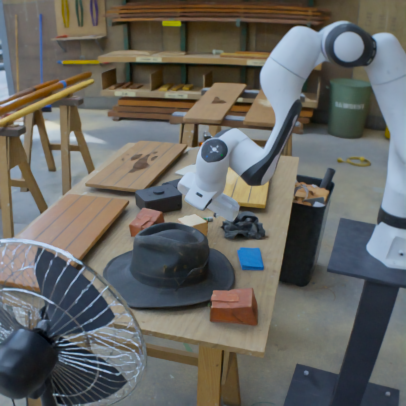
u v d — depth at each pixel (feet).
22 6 18.333
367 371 4.783
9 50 19.614
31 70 19.791
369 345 4.618
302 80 3.544
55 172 13.232
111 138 15.903
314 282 8.045
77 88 11.386
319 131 16.118
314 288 7.893
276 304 7.557
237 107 16.290
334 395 5.154
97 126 17.356
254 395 5.906
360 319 4.524
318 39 3.366
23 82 20.231
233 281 3.921
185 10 15.685
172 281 3.780
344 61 3.189
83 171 13.195
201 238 3.932
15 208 11.204
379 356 6.360
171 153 6.564
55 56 19.083
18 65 19.864
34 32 18.798
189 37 16.903
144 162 6.269
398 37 14.346
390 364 6.202
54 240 4.470
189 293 3.763
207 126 16.836
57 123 18.055
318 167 12.949
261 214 5.072
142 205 5.118
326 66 15.768
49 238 4.509
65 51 18.778
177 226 4.069
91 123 17.784
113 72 18.099
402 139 3.421
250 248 4.381
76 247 4.336
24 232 4.640
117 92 17.177
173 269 3.754
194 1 15.561
